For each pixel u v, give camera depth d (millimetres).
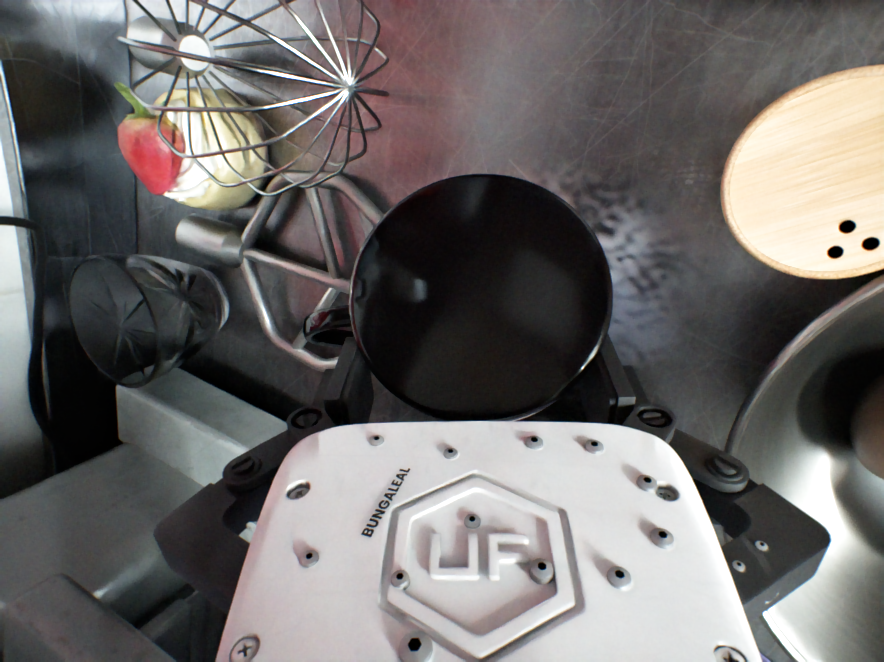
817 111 161
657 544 109
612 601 99
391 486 123
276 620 100
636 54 252
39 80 361
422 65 301
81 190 405
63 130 382
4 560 326
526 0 268
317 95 237
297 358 388
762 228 175
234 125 344
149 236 449
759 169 172
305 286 386
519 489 121
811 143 164
